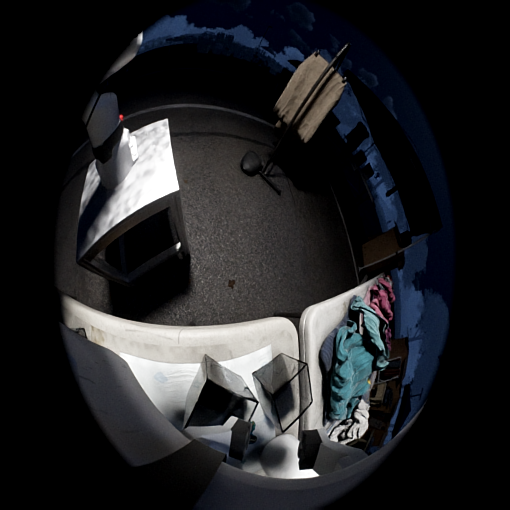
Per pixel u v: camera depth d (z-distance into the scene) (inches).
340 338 9.60
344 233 76.23
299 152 74.14
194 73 55.46
